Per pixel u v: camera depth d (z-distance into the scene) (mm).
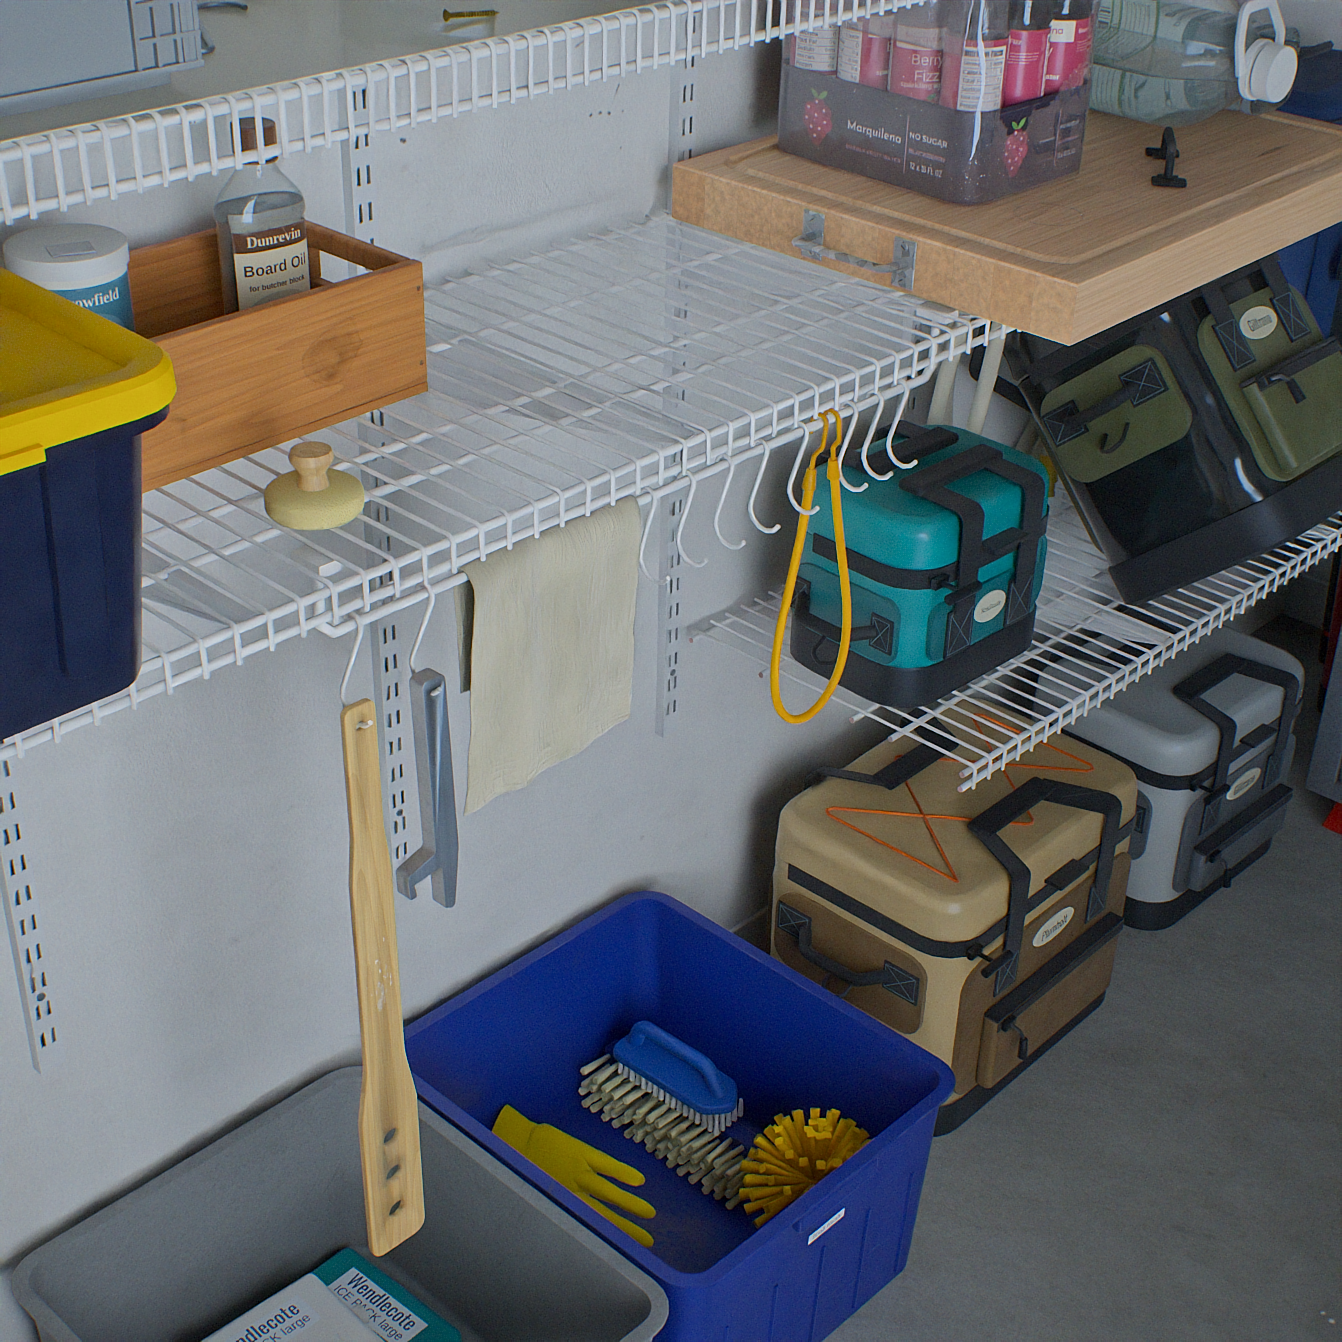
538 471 2004
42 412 1028
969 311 1737
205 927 1903
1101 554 2961
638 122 1922
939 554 2034
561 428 1516
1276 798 2793
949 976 2267
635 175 1947
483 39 1219
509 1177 1954
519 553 1475
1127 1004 2613
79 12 1052
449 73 1732
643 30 1882
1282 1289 2206
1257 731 2692
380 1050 1578
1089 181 1893
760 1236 1896
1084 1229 2275
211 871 1881
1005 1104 2447
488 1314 2054
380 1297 2073
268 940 1973
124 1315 1955
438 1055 2171
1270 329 2201
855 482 2094
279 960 1995
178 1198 1955
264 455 1741
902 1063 2137
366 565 1879
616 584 1566
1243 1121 2431
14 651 1101
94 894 1787
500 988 2211
